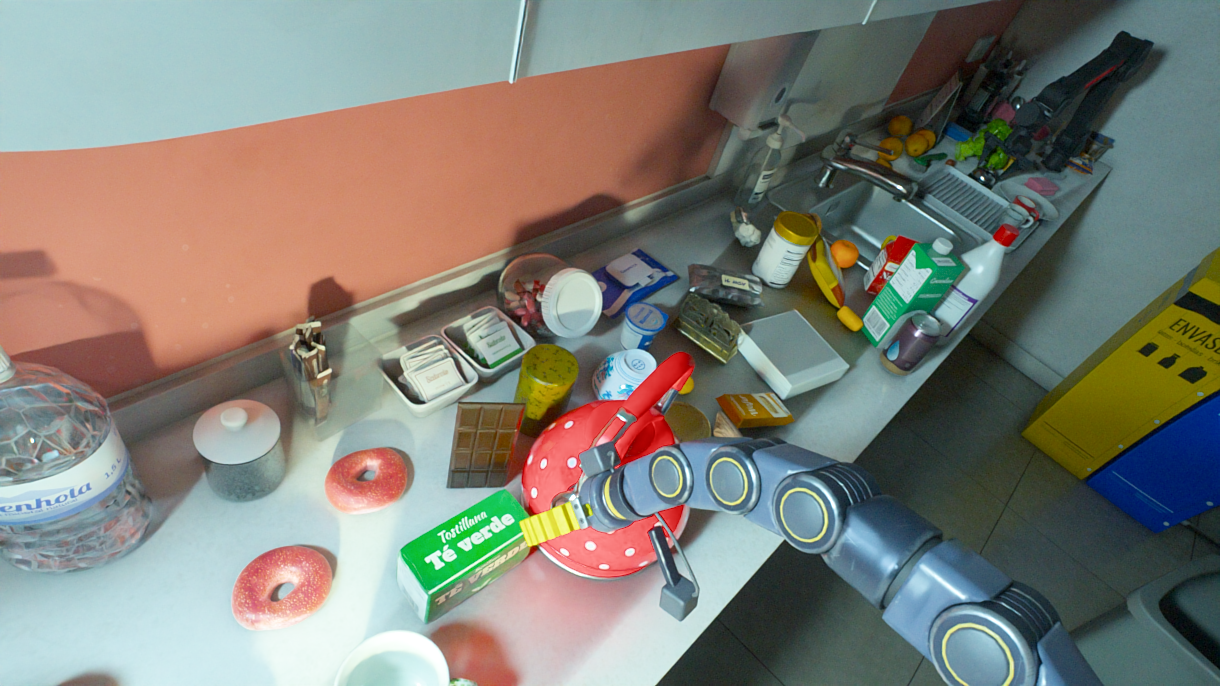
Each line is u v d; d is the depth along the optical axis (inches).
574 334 38.61
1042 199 79.64
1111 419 95.99
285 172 27.77
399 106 29.78
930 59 81.82
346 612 27.84
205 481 29.90
